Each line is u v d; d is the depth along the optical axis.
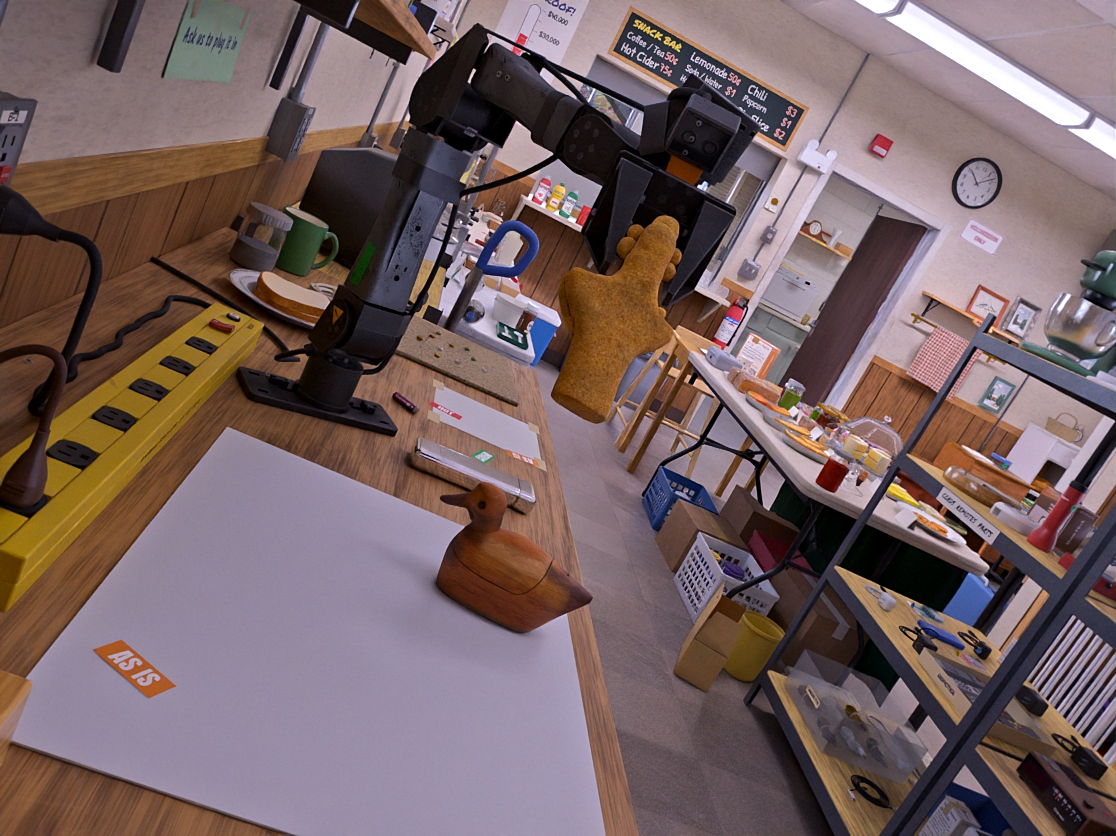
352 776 0.583
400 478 1.051
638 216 0.726
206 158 1.375
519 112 0.912
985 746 2.203
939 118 6.302
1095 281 2.581
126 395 0.818
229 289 1.390
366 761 0.601
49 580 0.617
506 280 3.719
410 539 0.919
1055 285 6.735
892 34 5.464
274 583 0.736
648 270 0.640
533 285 6.438
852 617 3.724
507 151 6.151
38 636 0.567
